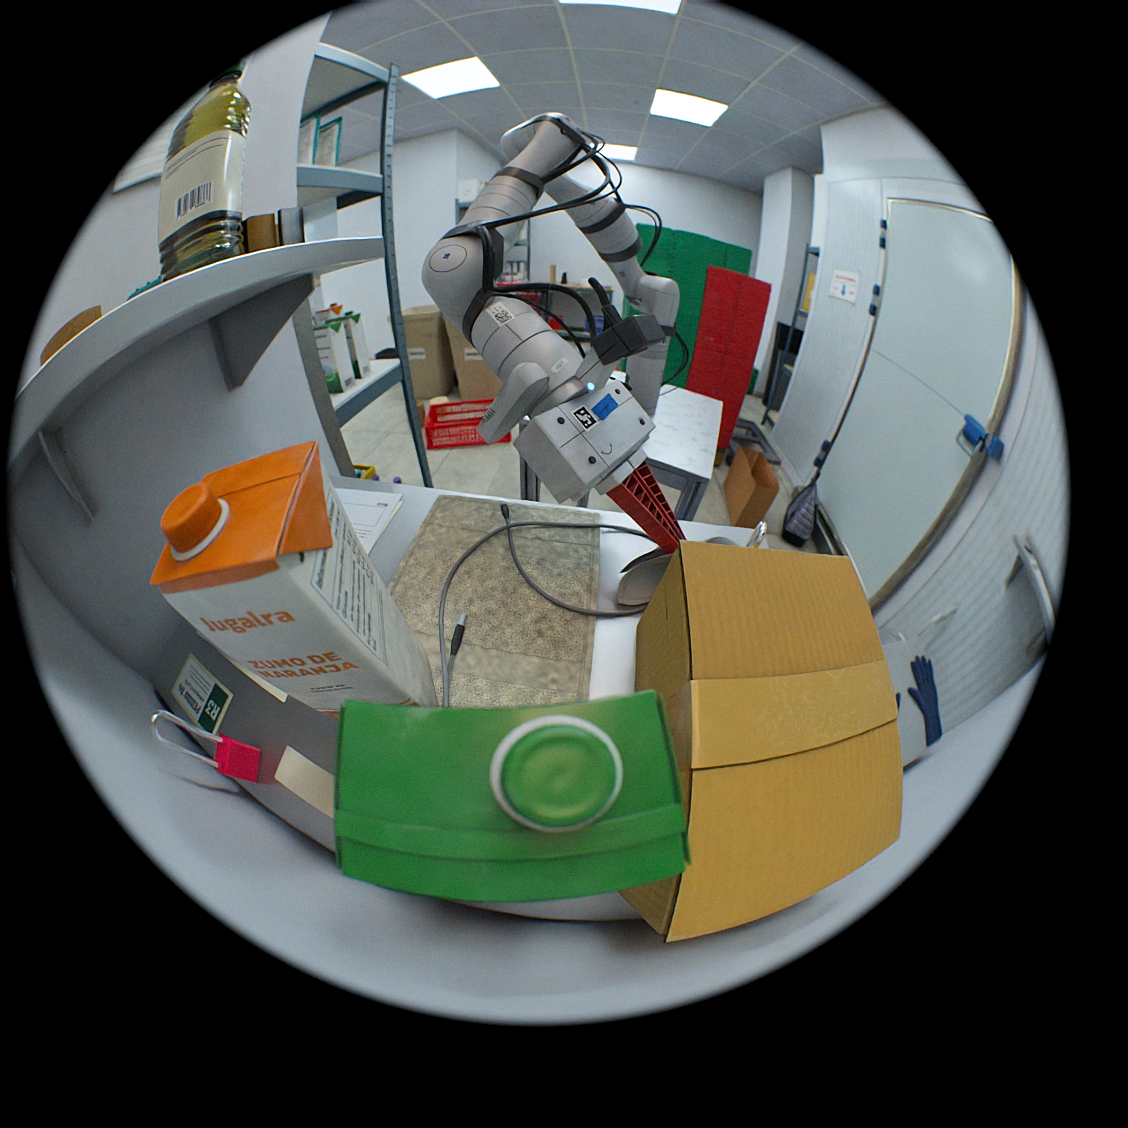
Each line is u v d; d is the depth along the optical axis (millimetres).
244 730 169
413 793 55
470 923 76
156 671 165
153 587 206
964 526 465
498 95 1192
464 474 1960
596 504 1770
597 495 1827
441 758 63
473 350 2381
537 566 345
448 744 66
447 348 2658
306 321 441
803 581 180
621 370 1833
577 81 953
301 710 204
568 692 242
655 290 561
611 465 277
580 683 248
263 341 280
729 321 1444
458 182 2230
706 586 185
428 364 2565
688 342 1595
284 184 241
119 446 148
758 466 1705
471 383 2594
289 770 156
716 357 1601
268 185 214
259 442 406
